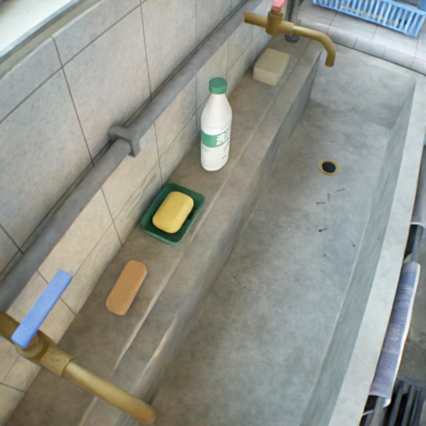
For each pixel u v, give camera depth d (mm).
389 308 649
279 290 889
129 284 616
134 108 541
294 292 887
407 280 753
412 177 821
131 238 703
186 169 797
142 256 683
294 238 969
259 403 747
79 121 434
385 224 771
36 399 537
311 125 1202
